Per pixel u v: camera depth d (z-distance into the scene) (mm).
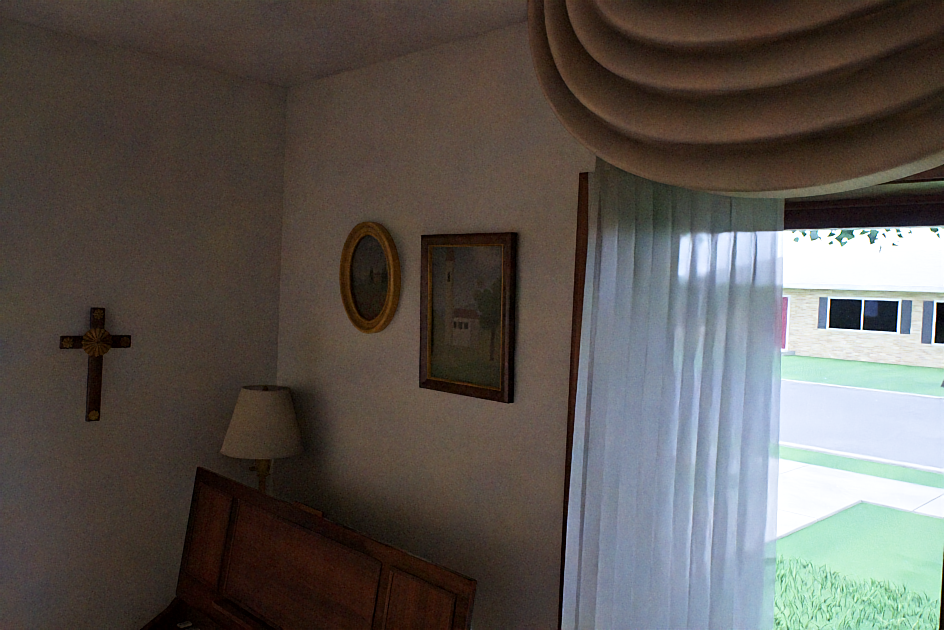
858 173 966
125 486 2137
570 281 1635
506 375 1728
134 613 2174
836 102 983
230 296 2326
